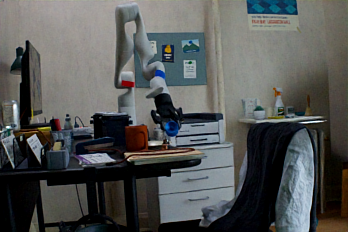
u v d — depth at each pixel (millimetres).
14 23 2351
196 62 2910
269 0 3064
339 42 3160
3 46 1884
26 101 1570
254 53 3042
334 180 3248
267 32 3068
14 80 2300
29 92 1534
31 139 1251
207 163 2521
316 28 3189
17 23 2517
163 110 1720
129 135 1430
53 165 1159
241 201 1446
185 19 2892
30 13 2605
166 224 1547
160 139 2499
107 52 2754
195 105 2929
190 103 2919
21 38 2596
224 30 2973
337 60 3180
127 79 2157
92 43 2725
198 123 2514
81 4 2695
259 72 3057
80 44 2703
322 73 3212
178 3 2875
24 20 2596
